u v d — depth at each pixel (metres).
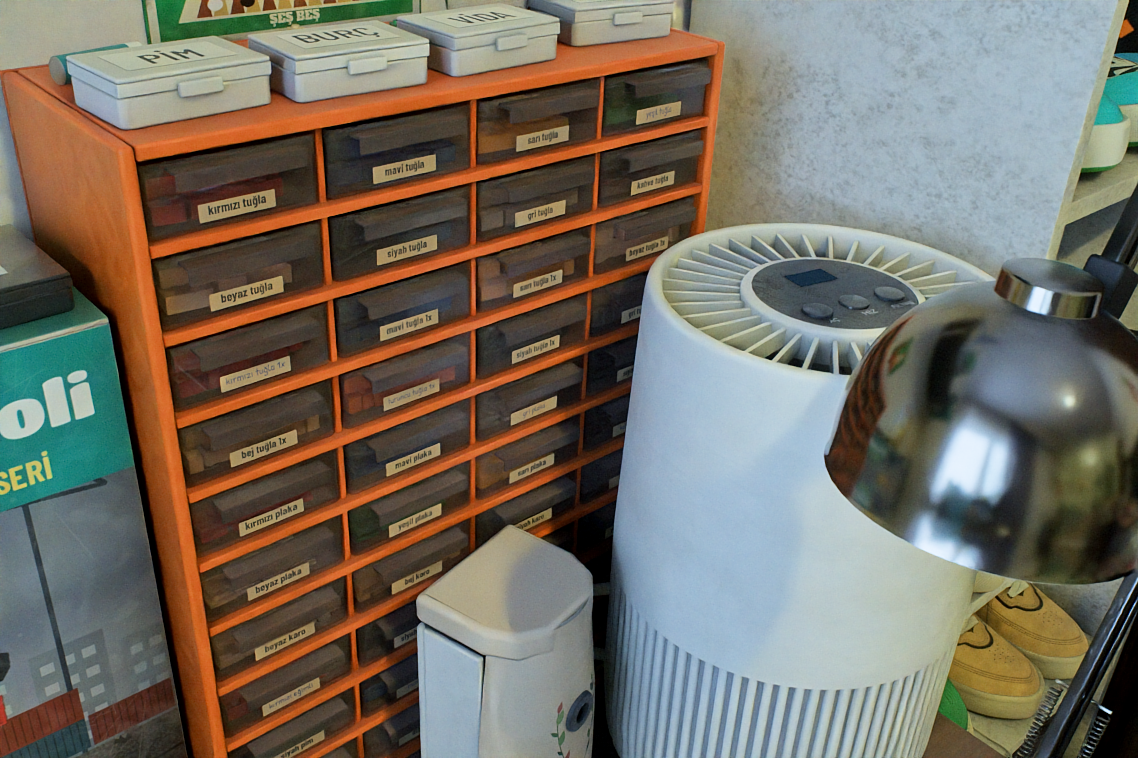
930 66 0.763
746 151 0.909
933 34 0.754
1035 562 0.370
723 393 0.610
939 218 0.793
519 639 0.650
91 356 0.553
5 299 0.529
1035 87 0.712
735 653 0.675
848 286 0.684
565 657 0.674
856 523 0.616
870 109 0.809
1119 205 1.207
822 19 0.817
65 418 0.557
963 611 0.705
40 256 0.560
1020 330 0.374
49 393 0.546
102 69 0.506
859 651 0.660
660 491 0.674
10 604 0.578
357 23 0.610
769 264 0.710
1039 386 0.363
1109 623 0.655
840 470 0.414
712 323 0.656
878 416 0.393
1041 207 0.733
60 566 0.589
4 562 0.567
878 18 0.782
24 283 0.533
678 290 0.694
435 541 0.762
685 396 0.633
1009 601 1.345
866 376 0.408
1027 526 0.365
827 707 0.681
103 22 0.620
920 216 0.804
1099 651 0.658
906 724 0.718
